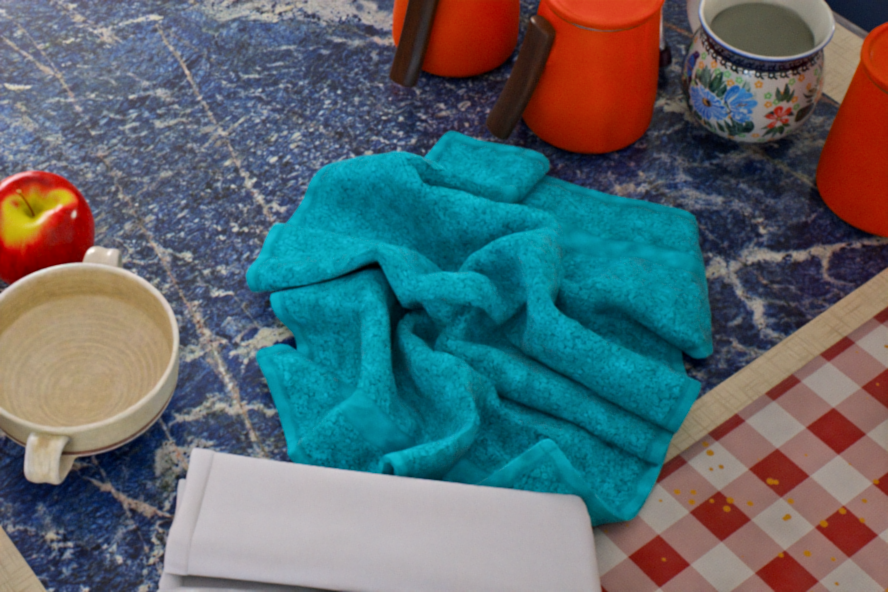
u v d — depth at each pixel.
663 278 1.054
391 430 0.993
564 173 1.165
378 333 1.012
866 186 1.075
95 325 1.061
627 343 1.051
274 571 0.871
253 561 0.872
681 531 0.957
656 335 1.054
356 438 0.991
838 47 1.235
